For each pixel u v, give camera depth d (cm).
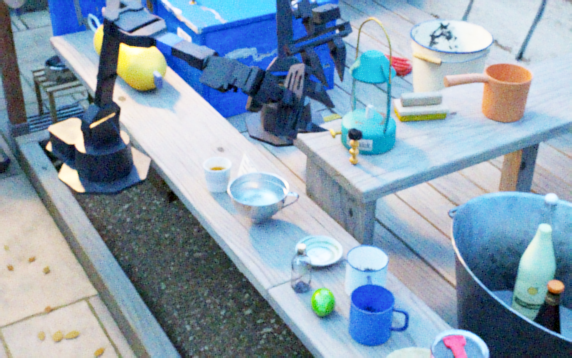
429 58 247.3
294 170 235.2
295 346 259.8
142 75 230.4
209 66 163.8
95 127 192.2
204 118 225.0
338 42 178.8
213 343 268.8
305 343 157.5
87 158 193.8
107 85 187.3
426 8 341.5
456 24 265.9
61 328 279.5
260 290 169.8
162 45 169.0
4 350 270.6
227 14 248.4
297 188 197.1
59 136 205.2
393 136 187.0
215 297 283.1
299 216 187.7
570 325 182.7
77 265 307.4
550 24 296.3
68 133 206.4
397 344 154.1
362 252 166.6
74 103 411.3
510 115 198.2
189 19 244.9
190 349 269.5
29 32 484.9
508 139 193.0
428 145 190.3
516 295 179.1
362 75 178.8
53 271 304.4
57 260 309.7
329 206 193.9
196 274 293.3
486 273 189.4
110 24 171.3
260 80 161.6
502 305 154.1
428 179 183.4
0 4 335.7
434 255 203.6
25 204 339.6
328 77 274.1
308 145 190.1
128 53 233.0
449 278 196.4
